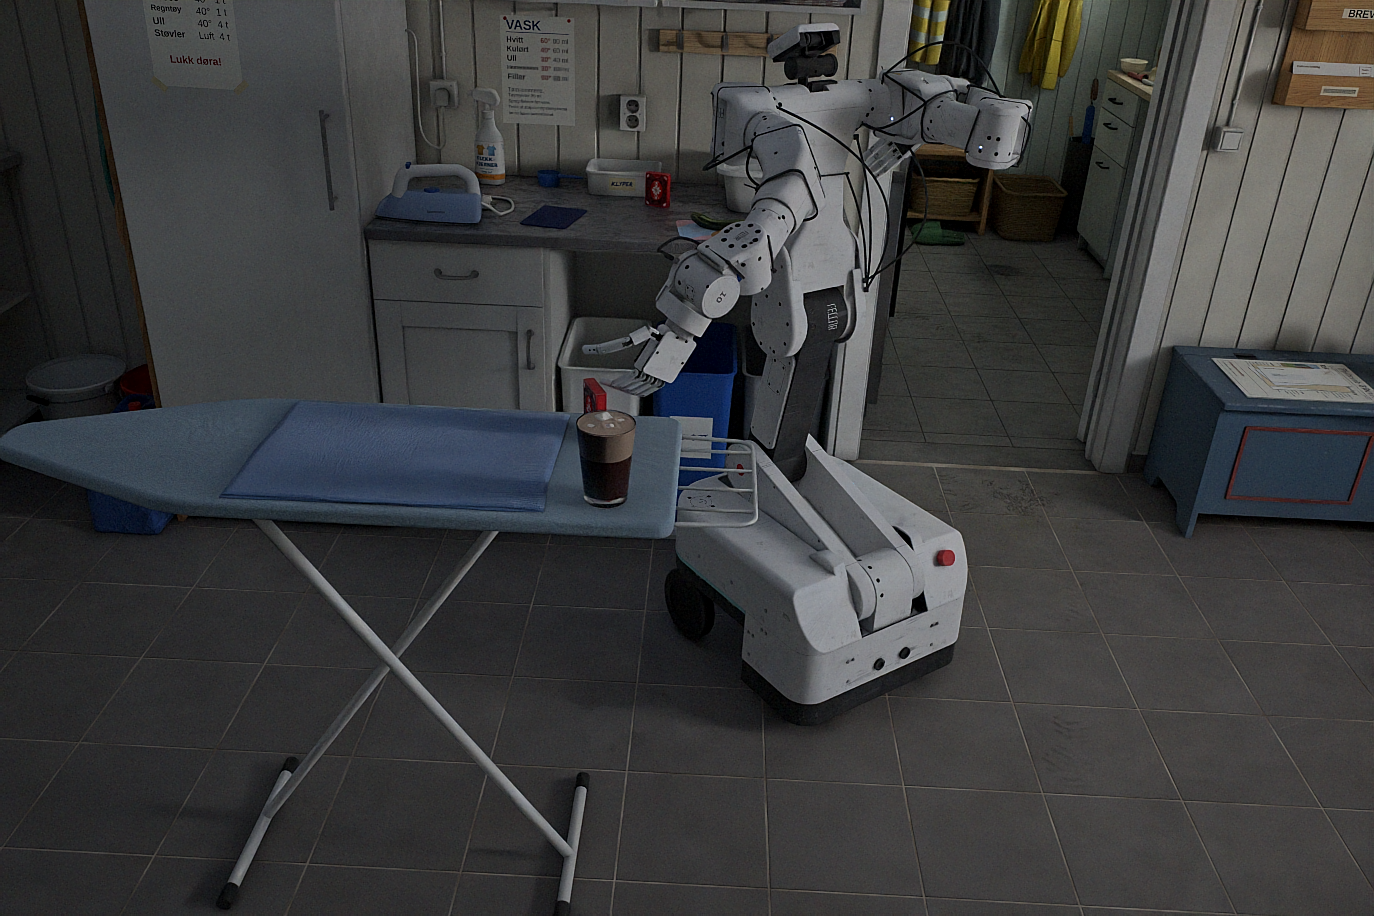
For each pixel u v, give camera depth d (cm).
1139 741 264.3
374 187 300.1
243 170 282.7
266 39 268.2
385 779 244.8
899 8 317.1
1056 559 332.6
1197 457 339.7
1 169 336.9
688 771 250.3
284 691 268.7
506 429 197.1
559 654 284.9
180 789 240.0
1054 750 260.5
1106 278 563.2
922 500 360.4
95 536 324.5
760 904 219.2
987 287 544.6
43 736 252.5
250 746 252.1
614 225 300.7
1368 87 315.6
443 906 216.1
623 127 331.9
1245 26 317.2
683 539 278.8
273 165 281.9
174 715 260.0
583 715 265.2
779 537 265.3
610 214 309.6
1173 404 359.0
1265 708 276.5
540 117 335.2
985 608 309.3
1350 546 345.2
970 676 283.2
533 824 221.9
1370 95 316.5
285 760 246.1
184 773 244.1
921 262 574.9
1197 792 250.3
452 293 299.9
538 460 187.1
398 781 244.4
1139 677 285.3
